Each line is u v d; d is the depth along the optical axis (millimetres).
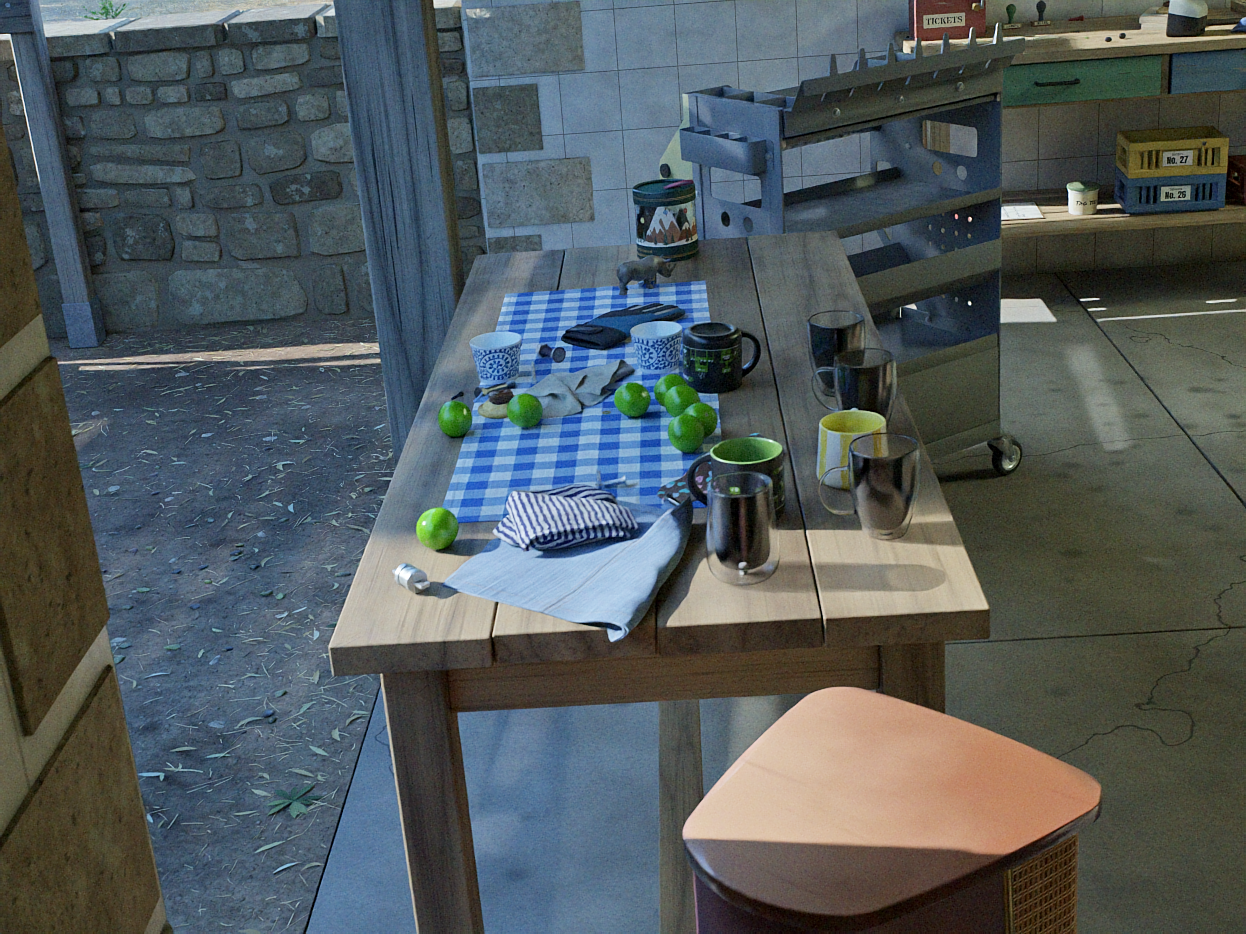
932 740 1477
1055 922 1397
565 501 2165
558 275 3370
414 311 3685
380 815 3085
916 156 4229
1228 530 3930
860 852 1333
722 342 2618
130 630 3874
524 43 5709
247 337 5980
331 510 4447
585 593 2016
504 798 3107
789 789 1423
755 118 3671
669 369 2758
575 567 2084
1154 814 2910
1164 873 2756
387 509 2317
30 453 1233
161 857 3016
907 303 4001
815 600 1967
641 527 2183
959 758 1448
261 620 3872
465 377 2819
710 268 3334
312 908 2859
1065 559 3852
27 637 1206
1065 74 5125
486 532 2219
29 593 1215
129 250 6015
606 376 2724
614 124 5810
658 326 2800
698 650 1947
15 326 1217
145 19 5992
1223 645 3434
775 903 1281
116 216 5967
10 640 1177
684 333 2651
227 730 3416
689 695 2073
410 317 3690
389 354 3722
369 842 3007
